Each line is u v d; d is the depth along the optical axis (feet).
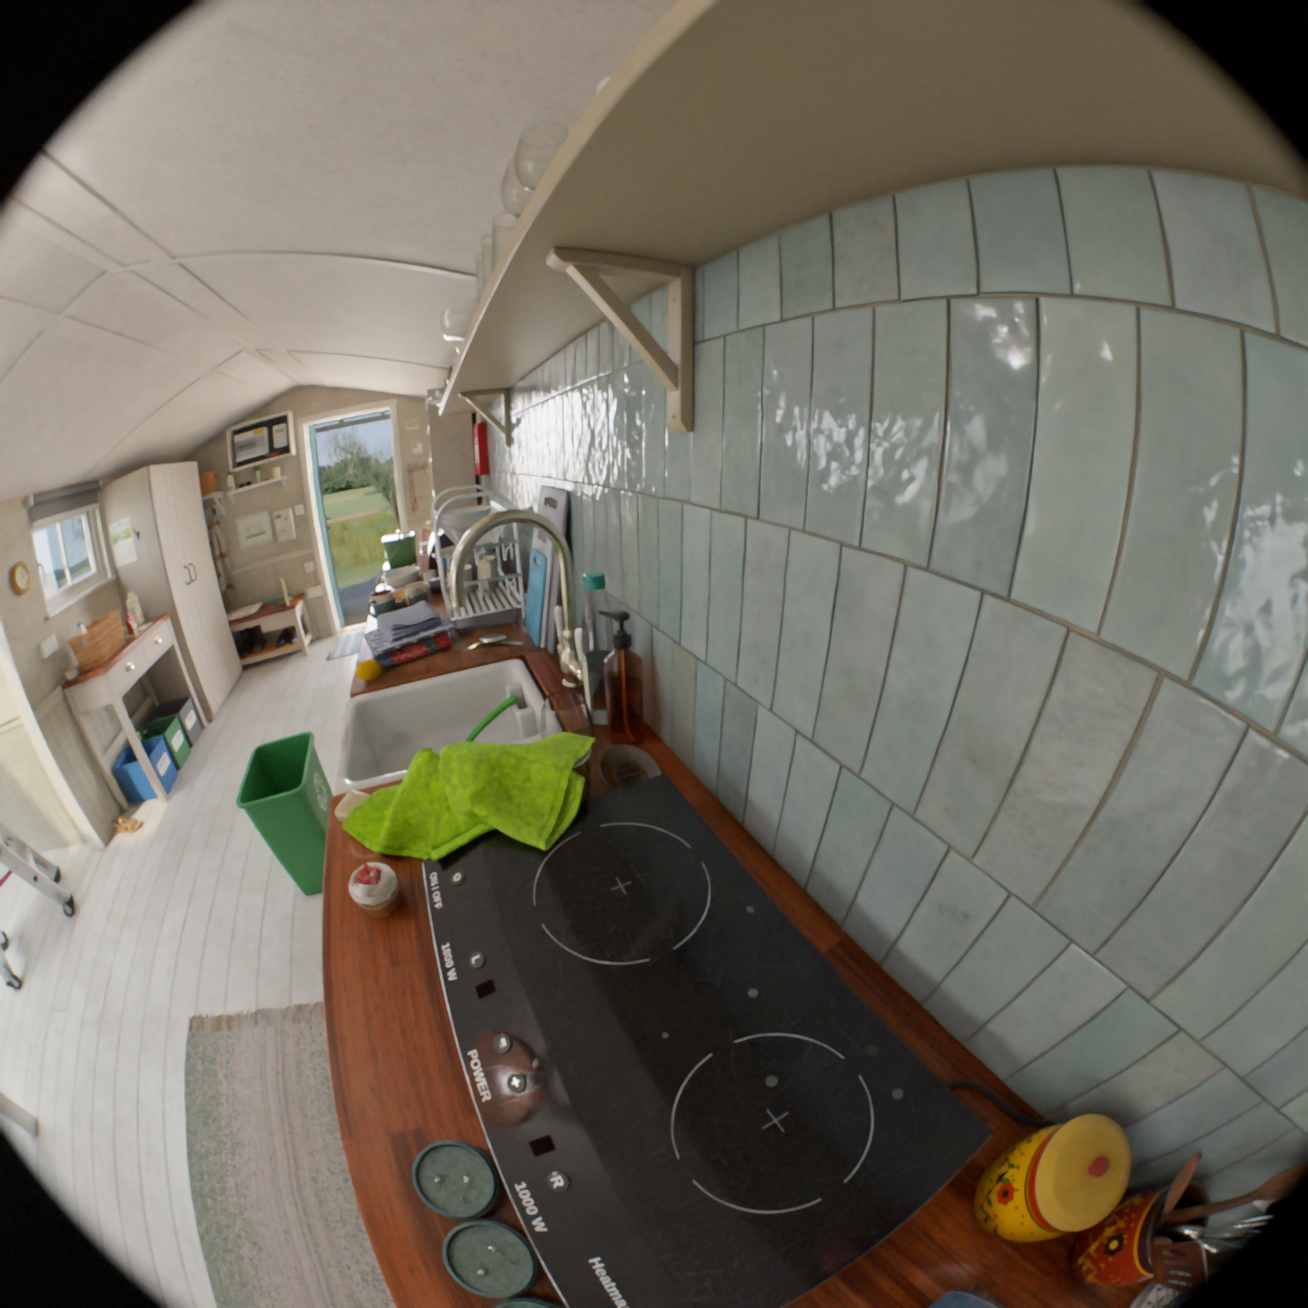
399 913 1.519
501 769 1.857
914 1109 0.742
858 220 0.787
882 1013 1.195
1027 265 0.509
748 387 1.375
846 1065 0.905
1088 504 0.609
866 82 0.306
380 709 3.138
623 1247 0.485
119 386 2.470
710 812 2.149
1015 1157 0.504
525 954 1.247
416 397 10.491
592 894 1.482
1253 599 0.334
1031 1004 0.798
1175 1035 0.380
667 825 1.792
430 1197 0.565
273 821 3.740
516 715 3.129
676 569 2.094
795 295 1.073
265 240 1.706
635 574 2.499
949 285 0.685
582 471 2.907
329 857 1.705
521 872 1.548
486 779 1.789
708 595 1.911
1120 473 0.529
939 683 1.035
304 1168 1.465
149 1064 1.383
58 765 2.734
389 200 1.680
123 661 4.273
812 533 1.329
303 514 10.085
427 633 3.634
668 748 2.604
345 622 12.792
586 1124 0.782
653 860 1.630
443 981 1.189
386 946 1.370
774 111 0.450
